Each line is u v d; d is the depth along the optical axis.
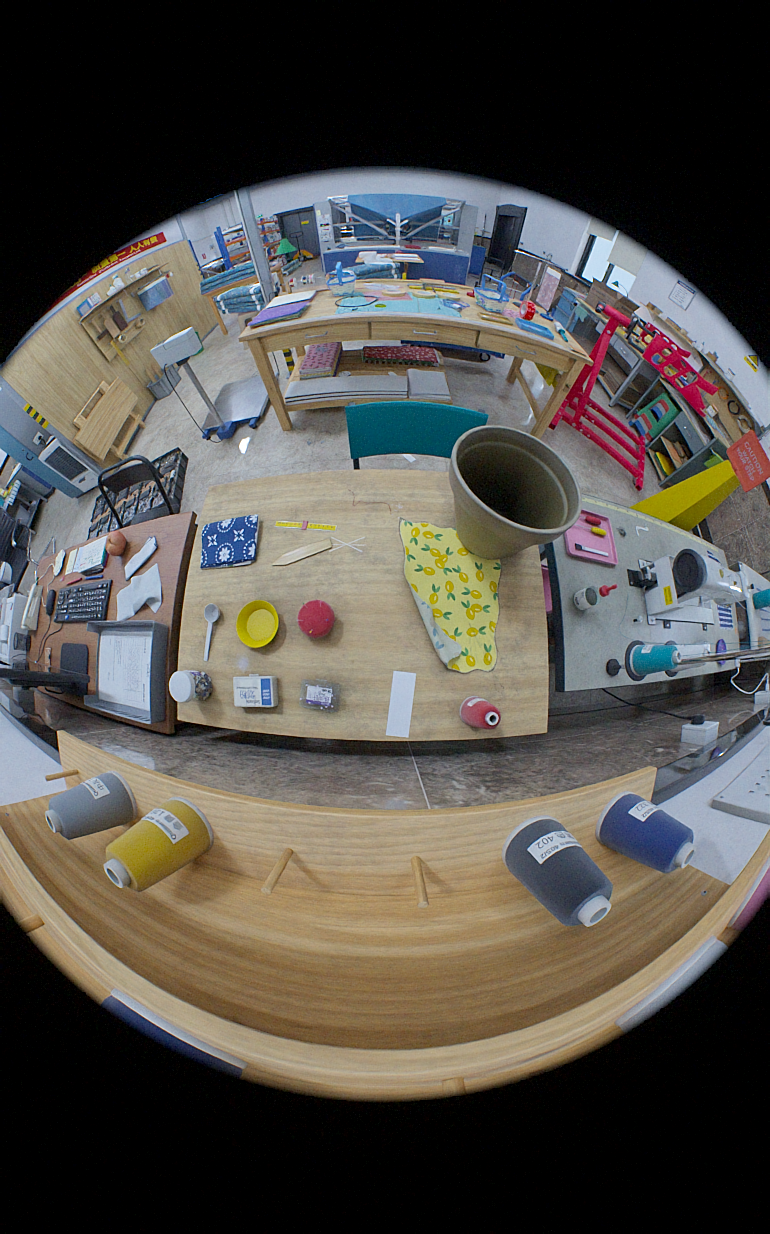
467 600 0.599
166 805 0.179
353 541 0.619
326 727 0.568
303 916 0.152
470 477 0.533
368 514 0.628
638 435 1.613
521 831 0.187
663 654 0.349
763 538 0.630
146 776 0.202
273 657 0.587
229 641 0.593
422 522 0.624
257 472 1.516
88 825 0.124
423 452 0.812
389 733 0.565
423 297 0.798
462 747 0.719
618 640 0.604
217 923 0.118
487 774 0.498
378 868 0.193
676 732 0.499
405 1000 0.070
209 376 1.726
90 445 1.106
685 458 1.207
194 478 1.529
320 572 0.610
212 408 1.261
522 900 0.159
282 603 0.602
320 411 1.581
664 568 0.526
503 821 0.197
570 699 1.324
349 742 0.780
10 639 0.532
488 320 0.767
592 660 0.599
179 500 1.494
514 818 0.197
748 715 0.353
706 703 0.714
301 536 0.622
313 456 1.522
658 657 0.361
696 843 0.122
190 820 0.180
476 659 0.583
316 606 0.553
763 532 0.615
